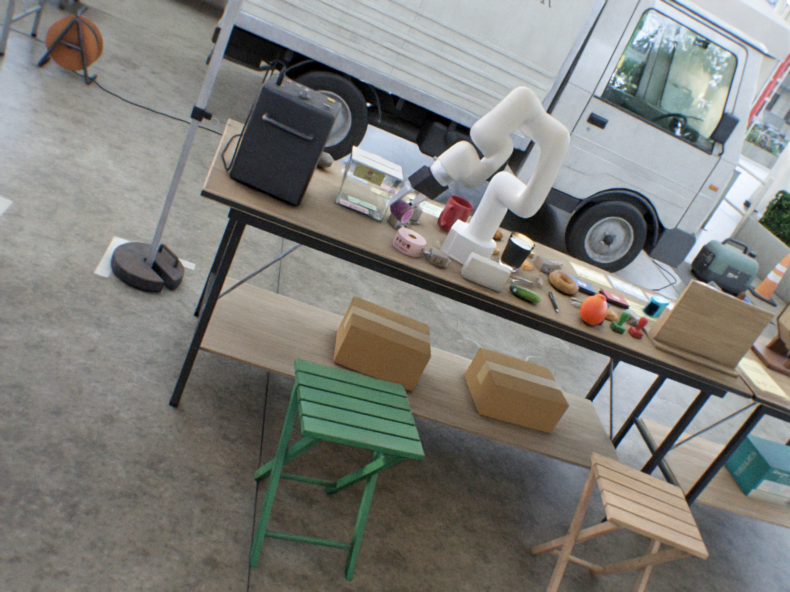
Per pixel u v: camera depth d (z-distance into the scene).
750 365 2.598
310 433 1.679
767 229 7.881
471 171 1.943
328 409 1.772
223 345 2.200
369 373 2.410
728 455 2.533
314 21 4.105
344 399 1.835
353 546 1.942
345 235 1.976
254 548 1.836
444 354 2.763
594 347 2.217
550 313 2.160
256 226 1.913
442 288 2.062
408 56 4.251
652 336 2.340
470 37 4.233
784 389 2.547
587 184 4.782
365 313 2.427
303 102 1.854
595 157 4.691
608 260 5.074
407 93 4.354
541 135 1.963
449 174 1.949
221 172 1.963
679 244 5.069
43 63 3.930
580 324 2.194
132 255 2.673
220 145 2.121
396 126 4.908
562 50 4.327
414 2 4.110
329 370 1.913
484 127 1.927
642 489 2.106
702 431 2.824
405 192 1.986
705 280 6.307
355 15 4.108
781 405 2.402
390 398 1.929
